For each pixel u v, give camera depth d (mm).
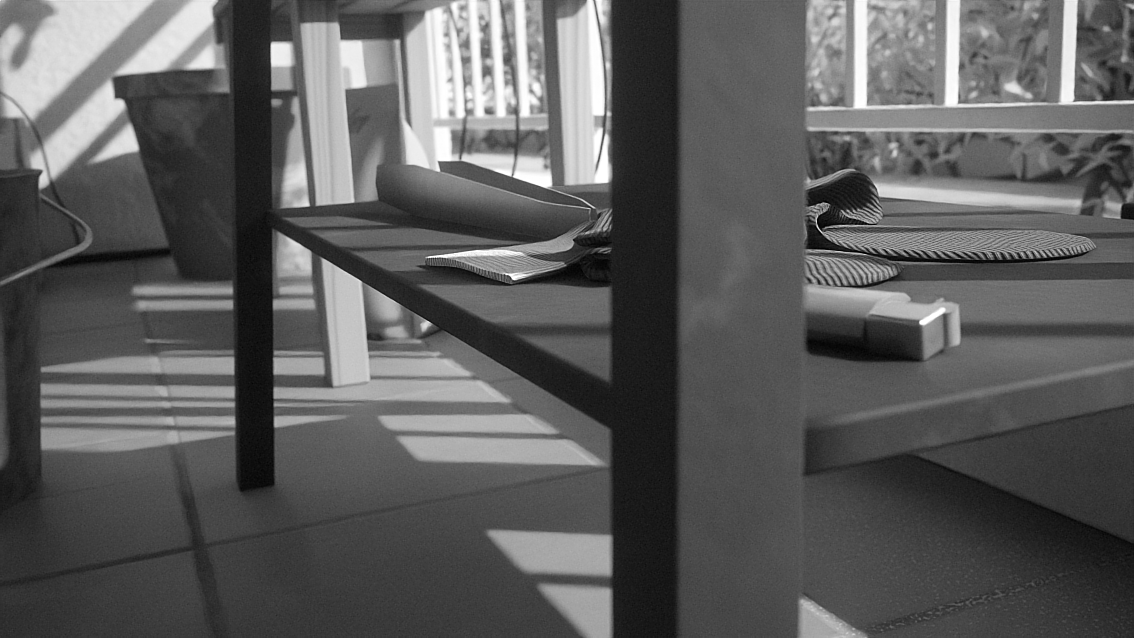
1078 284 344
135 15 2176
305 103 1052
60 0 2118
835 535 681
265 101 753
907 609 579
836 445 218
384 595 627
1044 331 282
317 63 1049
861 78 972
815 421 216
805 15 182
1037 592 591
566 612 595
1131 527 641
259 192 766
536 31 3309
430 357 1224
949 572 621
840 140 2556
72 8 2129
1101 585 595
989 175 3256
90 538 735
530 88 4365
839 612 580
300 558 685
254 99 750
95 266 2163
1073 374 242
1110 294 326
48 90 2135
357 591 634
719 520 183
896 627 561
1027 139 1853
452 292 386
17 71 2108
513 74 1452
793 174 183
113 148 2199
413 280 418
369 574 657
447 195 618
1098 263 381
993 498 728
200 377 1182
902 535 675
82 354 1332
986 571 620
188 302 1677
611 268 198
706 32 174
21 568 690
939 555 644
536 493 780
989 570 621
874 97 2627
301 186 1907
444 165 720
